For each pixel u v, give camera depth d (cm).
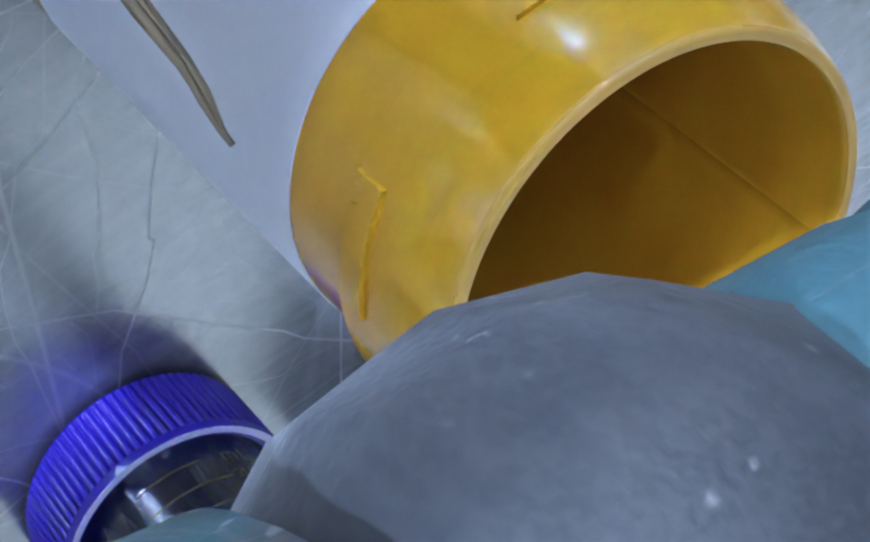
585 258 20.3
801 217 18.8
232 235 26.6
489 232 15.8
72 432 26.4
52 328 25.7
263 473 5.2
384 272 16.5
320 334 28.6
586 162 20.8
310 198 17.5
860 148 33.6
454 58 16.2
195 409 26.5
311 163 17.4
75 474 26.1
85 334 26.1
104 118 24.4
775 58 18.1
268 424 28.9
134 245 25.8
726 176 19.5
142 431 26.1
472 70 16.1
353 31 17.2
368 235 16.5
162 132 20.4
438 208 16.0
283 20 17.7
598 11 16.1
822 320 5.1
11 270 24.8
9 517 27.0
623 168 20.5
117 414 26.4
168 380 26.9
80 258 25.4
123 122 24.6
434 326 5.2
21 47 23.2
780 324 5.0
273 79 17.7
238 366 28.0
